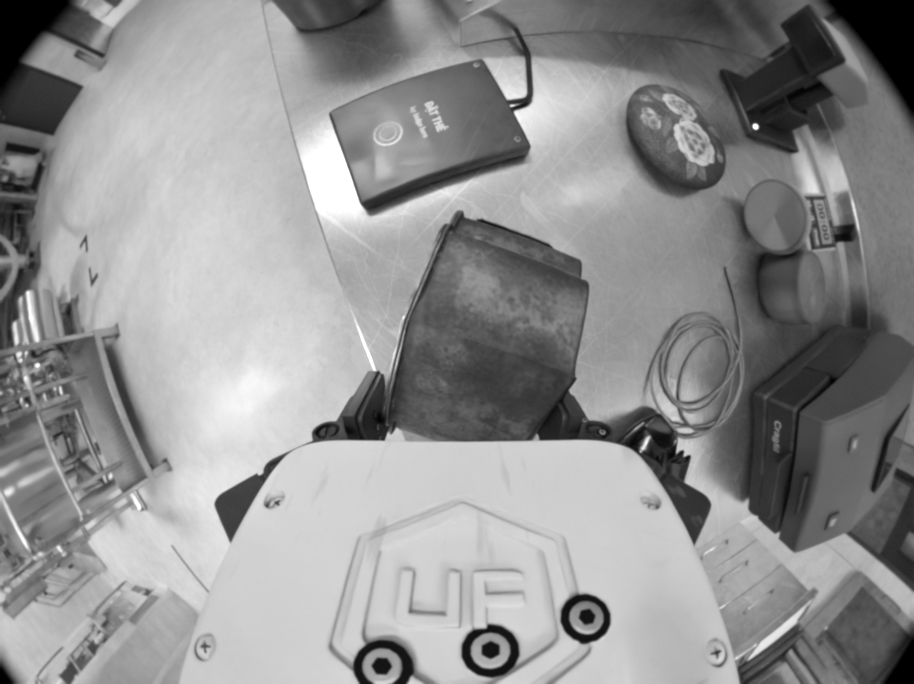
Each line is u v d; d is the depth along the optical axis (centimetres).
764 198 16.3
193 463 137.8
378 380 13.2
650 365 24.6
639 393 25.3
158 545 166.4
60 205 98.1
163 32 64.6
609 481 5.8
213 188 102.4
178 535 157.5
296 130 20.9
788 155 16.7
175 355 122.7
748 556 78.7
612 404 25.6
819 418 14.2
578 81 18.6
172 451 137.5
